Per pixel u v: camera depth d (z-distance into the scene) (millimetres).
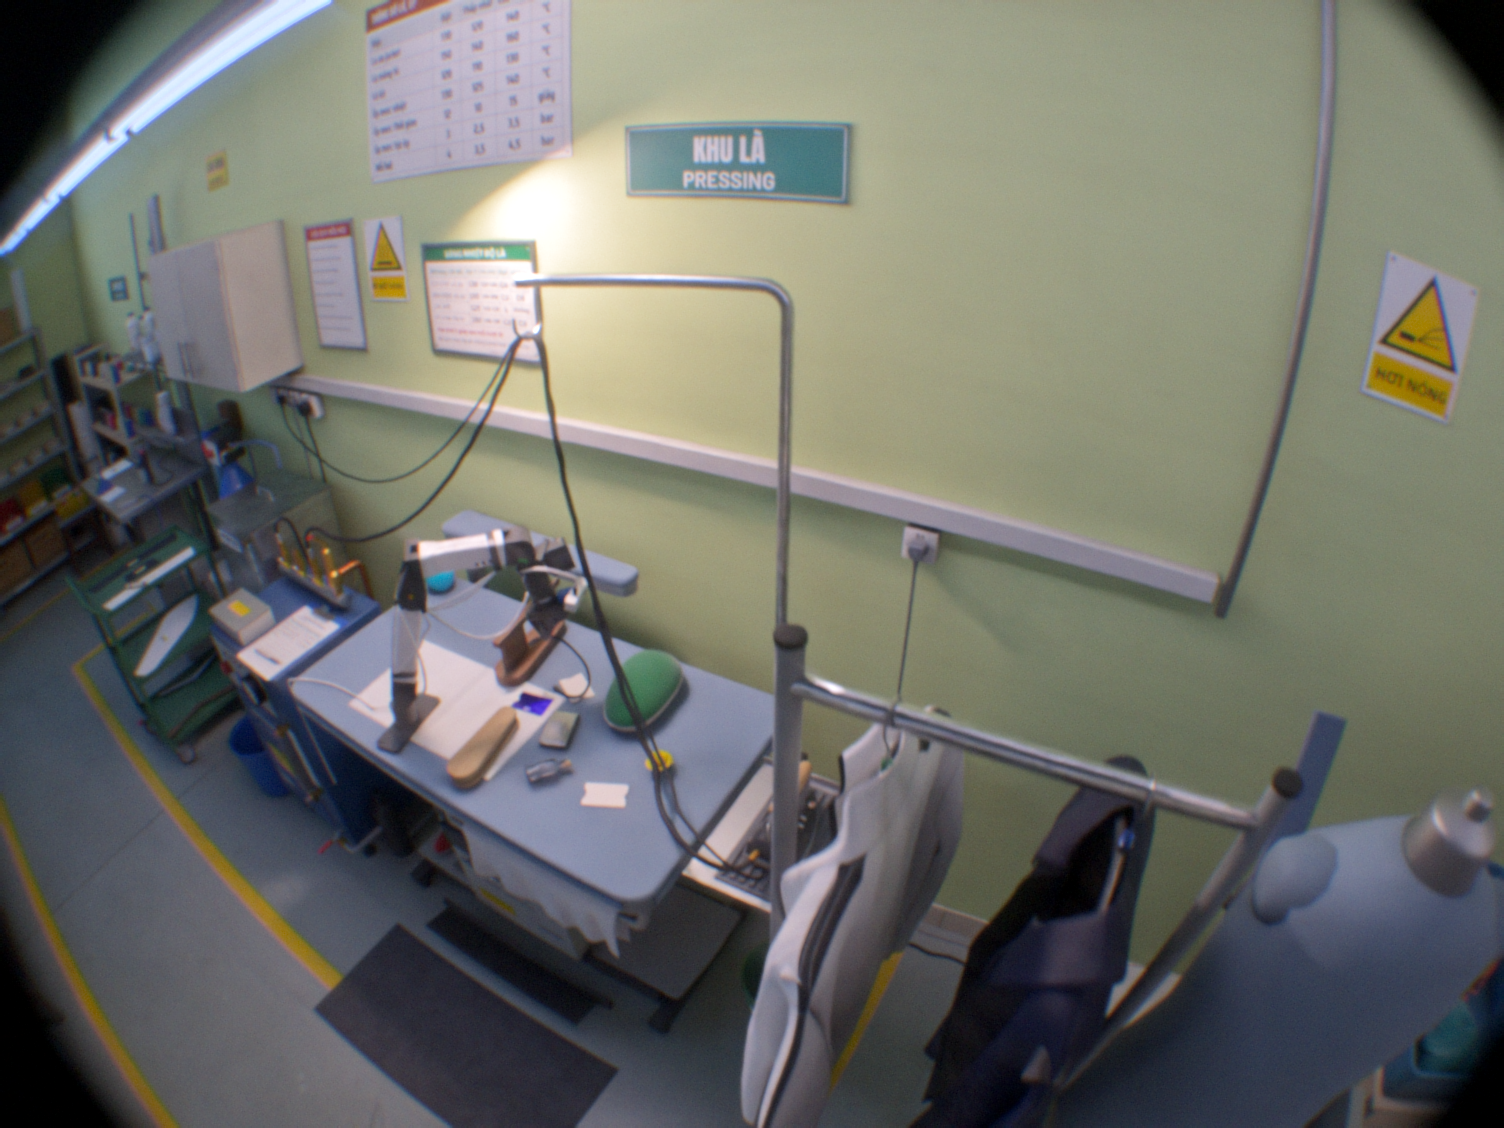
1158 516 1310
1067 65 983
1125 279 1134
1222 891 584
